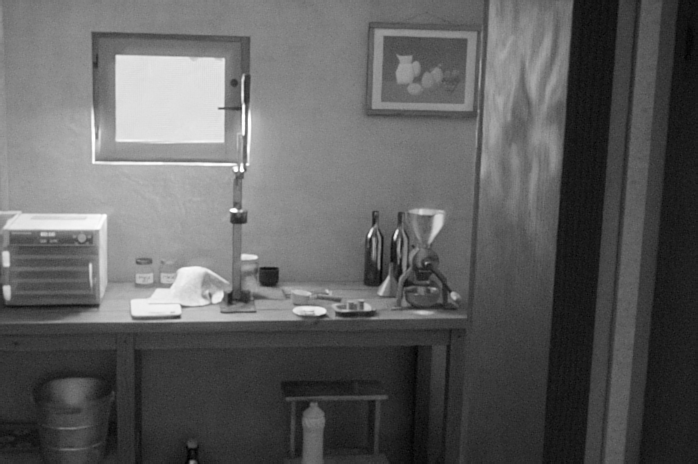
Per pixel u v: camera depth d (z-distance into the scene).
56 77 3.854
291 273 4.130
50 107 3.870
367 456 3.978
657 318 1.121
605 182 1.101
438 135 4.121
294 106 4.011
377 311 3.697
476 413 1.394
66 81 3.862
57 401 3.821
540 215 1.143
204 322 3.501
